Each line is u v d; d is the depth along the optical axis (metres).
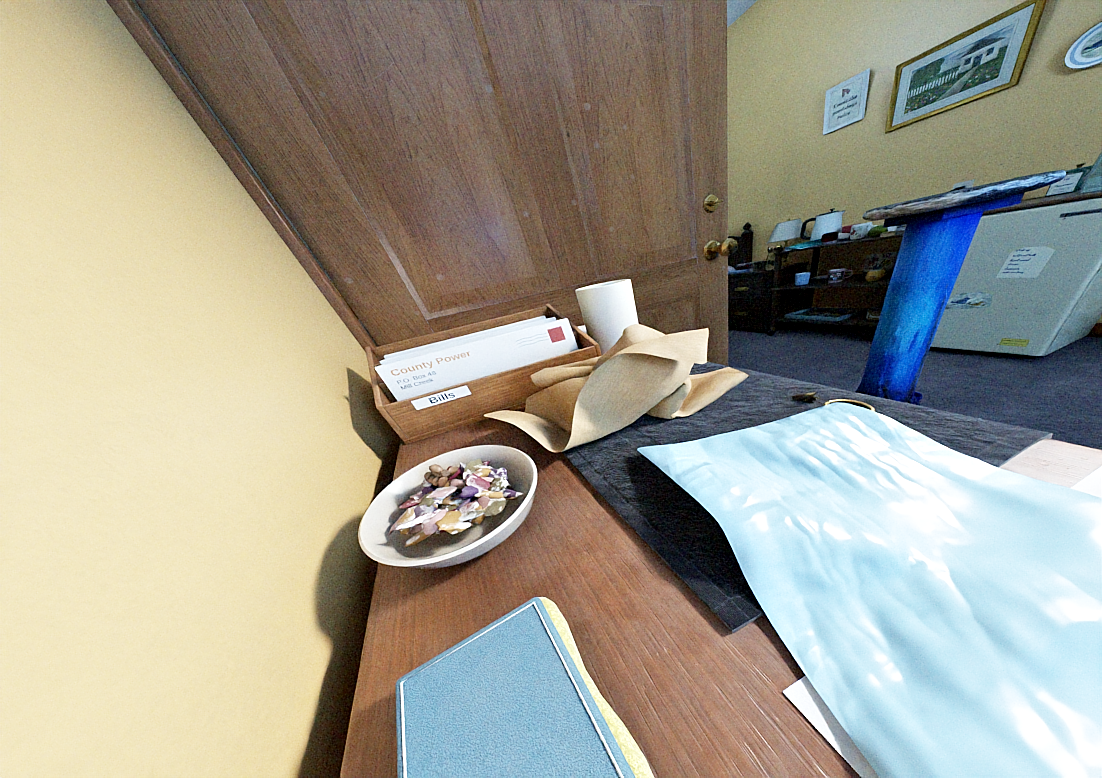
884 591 0.120
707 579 0.140
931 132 1.583
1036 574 0.112
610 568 0.158
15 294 0.120
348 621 0.189
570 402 0.285
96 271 0.156
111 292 0.157
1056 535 0.122
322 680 0.154
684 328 0.929
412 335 0.644
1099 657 0.090
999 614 0.103
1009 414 1.098
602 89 0.594
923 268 0.792
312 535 0.199
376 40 0.458
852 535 0.132
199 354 0.190
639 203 0.716
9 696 0.076
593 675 0.118
